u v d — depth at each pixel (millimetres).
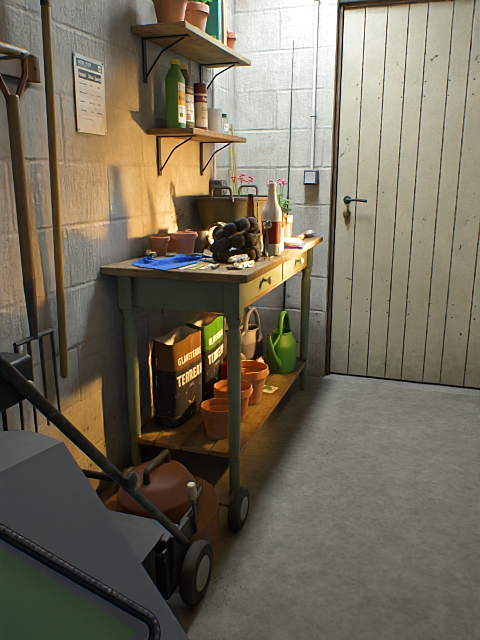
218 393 2305
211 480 2252
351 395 3123
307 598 1623
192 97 2355
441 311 3162
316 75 3008
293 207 3213
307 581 1691
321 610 1578
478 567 1752
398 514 2026
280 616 1557
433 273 3129
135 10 2121
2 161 1544
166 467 1822
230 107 3134
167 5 2074
